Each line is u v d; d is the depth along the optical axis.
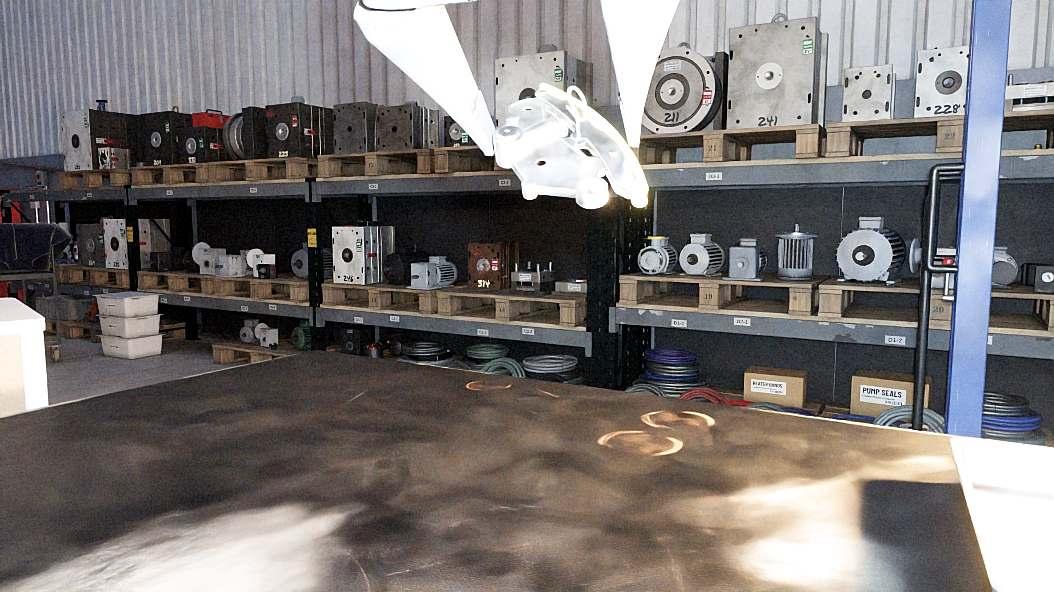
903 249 3.534
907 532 0.549
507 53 4.857
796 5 3.894
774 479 0.660
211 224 6.472
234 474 0.673
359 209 5.412
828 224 3.799
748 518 0.575
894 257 3.300
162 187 5.802
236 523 0.566
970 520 0.571
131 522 0.568
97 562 0.502
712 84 3.533
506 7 4.827
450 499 0.614
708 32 4.151
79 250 6.694
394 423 0.840
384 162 4.628
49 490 0.634
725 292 3.718
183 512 0.587
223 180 5.445
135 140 6.691
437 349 4.661
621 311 3.808
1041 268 2.883
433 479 0.660
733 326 3.507
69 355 5.881
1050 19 3.348
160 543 0.531
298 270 5.288
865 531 0.551
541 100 0.395
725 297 3.721
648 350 3.954
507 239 4.850
